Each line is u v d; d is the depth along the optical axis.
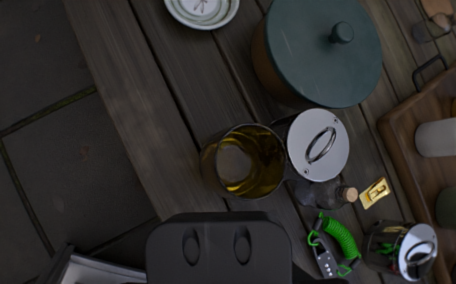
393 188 0.525
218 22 0.432
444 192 0.534
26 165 1.007
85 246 1.044
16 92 1.013
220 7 0.445
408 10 0.573
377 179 0.511
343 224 0.486
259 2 0.477
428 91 0.519
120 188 1.098
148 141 0.413
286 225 0.458
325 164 0.390
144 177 0.408
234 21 0.461
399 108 0.503
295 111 0.477
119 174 1.101
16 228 0.977
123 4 0.416
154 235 0.112
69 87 1.072
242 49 0.461
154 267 0.111
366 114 0.515
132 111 0.410
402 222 0.460
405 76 0.550
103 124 1.098
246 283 0.110
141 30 0.439
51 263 0.747
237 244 0.113
